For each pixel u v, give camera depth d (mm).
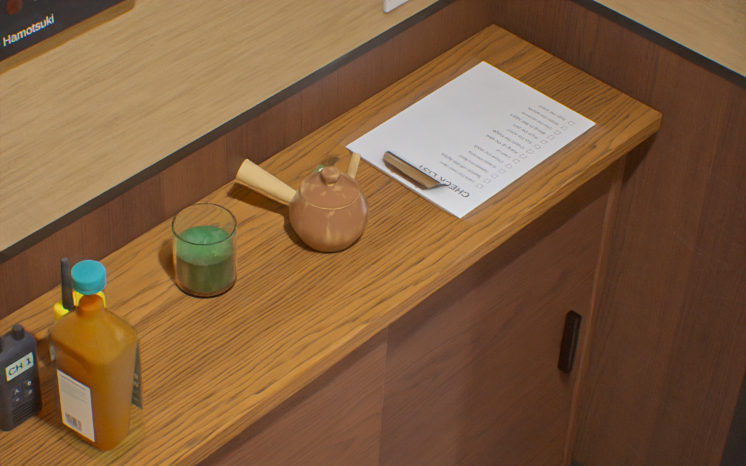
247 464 2021
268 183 2134
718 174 2410
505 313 2425
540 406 2694
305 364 1978
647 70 2414
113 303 2044
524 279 2418
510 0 2546
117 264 2098
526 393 2625
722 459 2683
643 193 2535
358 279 2095
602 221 2527
